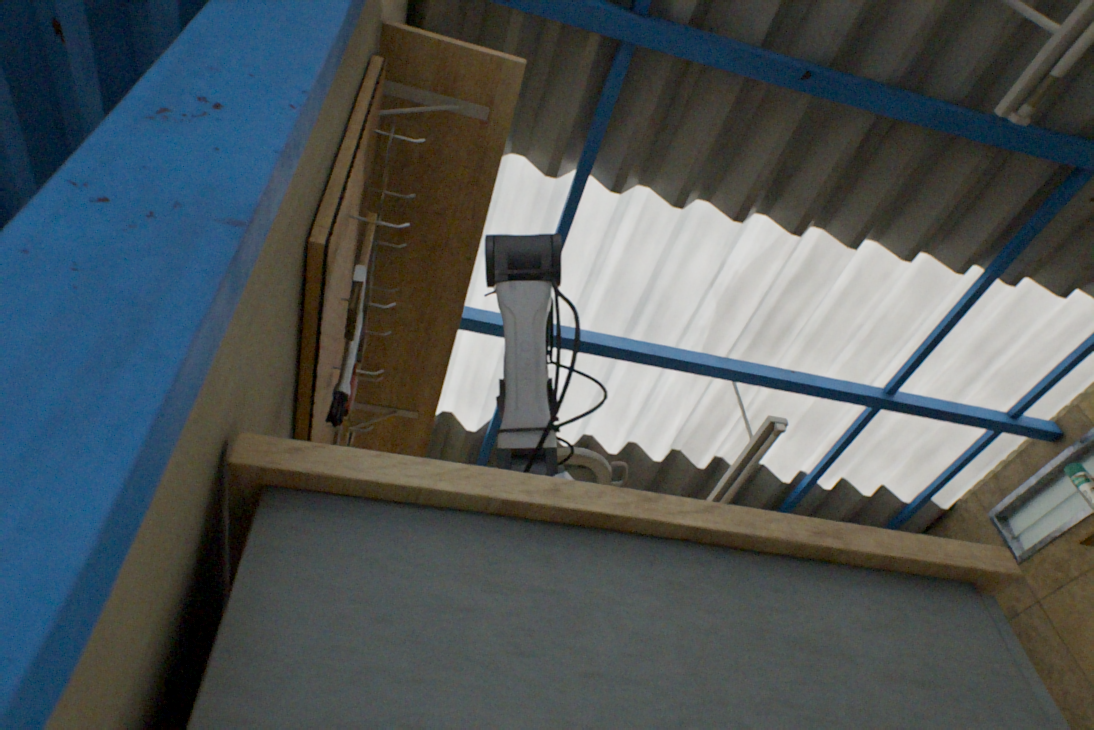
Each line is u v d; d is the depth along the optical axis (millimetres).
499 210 2385
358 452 563
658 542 609
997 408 3030
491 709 475
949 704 579
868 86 1985
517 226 2375
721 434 3083
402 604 508
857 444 3177
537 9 1813
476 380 2839
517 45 1940
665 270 2579
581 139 2197
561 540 582
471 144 1310
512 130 2172
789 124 2121
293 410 930
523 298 824
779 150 2177
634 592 567
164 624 461
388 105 1256
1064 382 2976
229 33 634
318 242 763
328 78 686
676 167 2242
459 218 1415
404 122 1278
